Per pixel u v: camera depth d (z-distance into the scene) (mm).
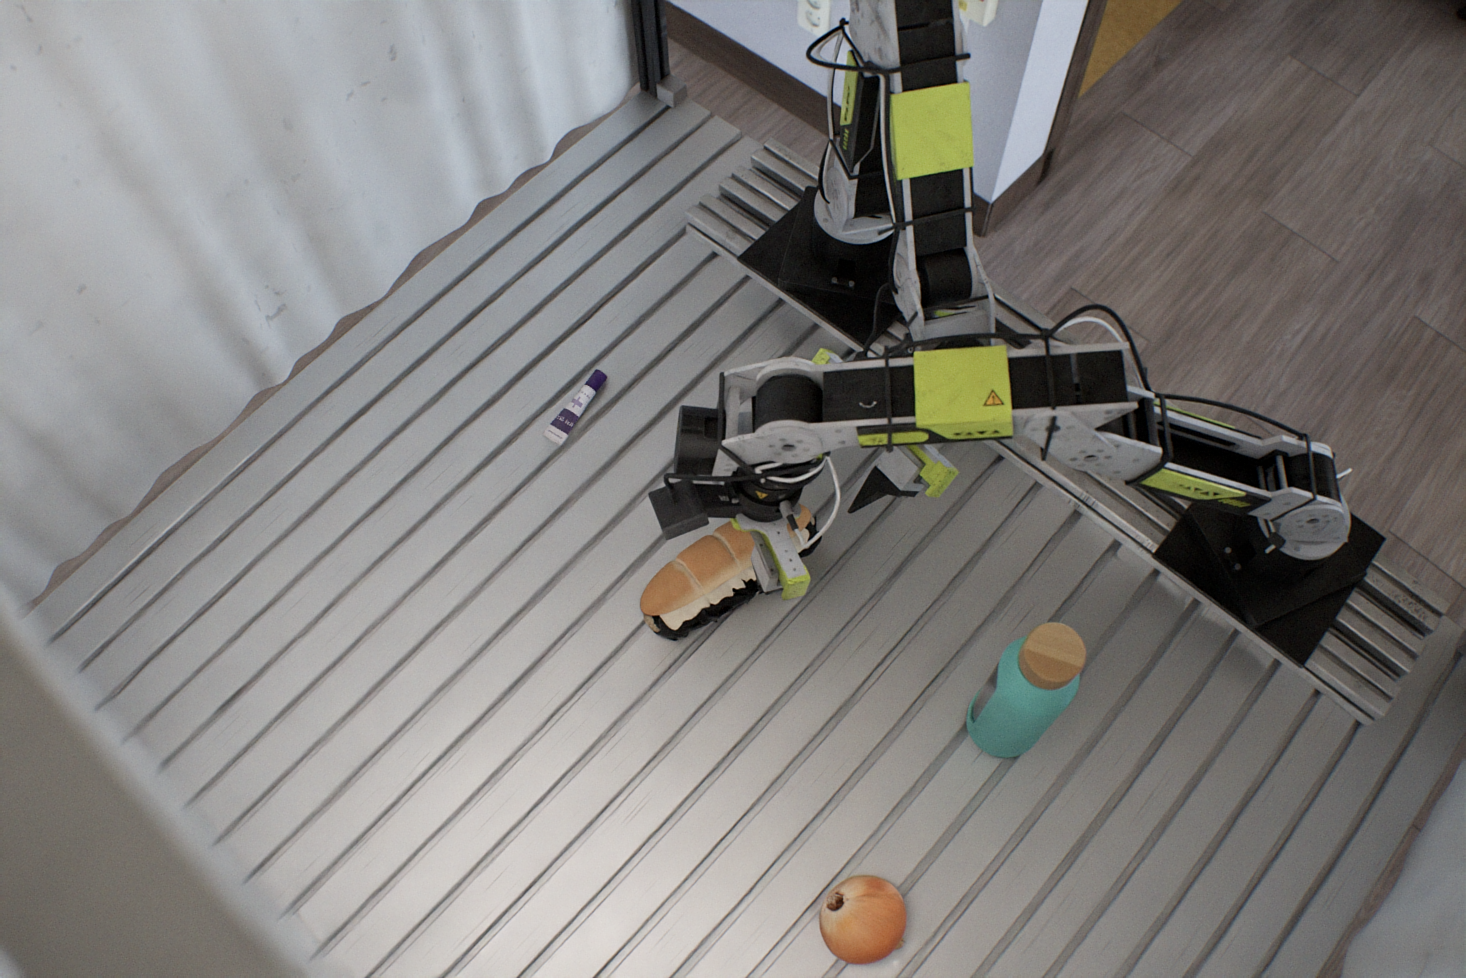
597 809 1134
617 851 1115
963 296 1062
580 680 1192
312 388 1354
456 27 1224
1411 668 1124
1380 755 1126
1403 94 2504
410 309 1398
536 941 1080
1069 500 1253
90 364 1126
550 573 1244
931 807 1125
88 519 1251
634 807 1134
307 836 1127
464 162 1393
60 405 1119
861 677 1184
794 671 1189
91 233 1021
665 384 1341
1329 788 1114
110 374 1155
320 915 1093
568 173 1482
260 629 1224
